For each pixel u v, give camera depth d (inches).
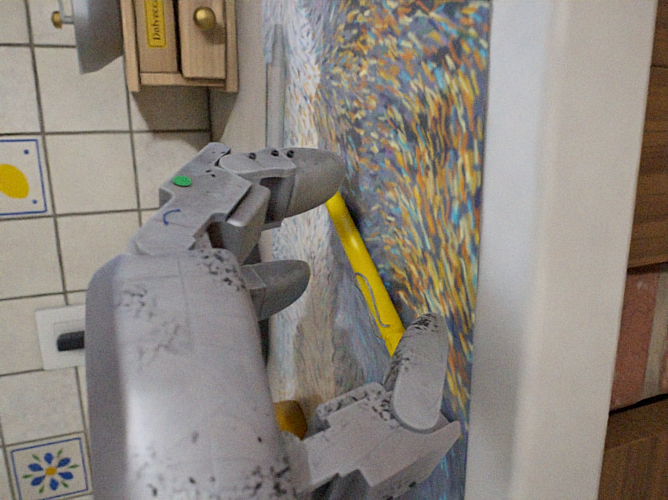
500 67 6.06
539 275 5.91
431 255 7.85
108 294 4.51
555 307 6.05
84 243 26.20
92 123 25.17
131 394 3.91
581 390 6.53
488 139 6.39
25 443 27.23
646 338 8.73
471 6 6.39
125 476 3.73
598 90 5.60
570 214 5.83
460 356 7.38
